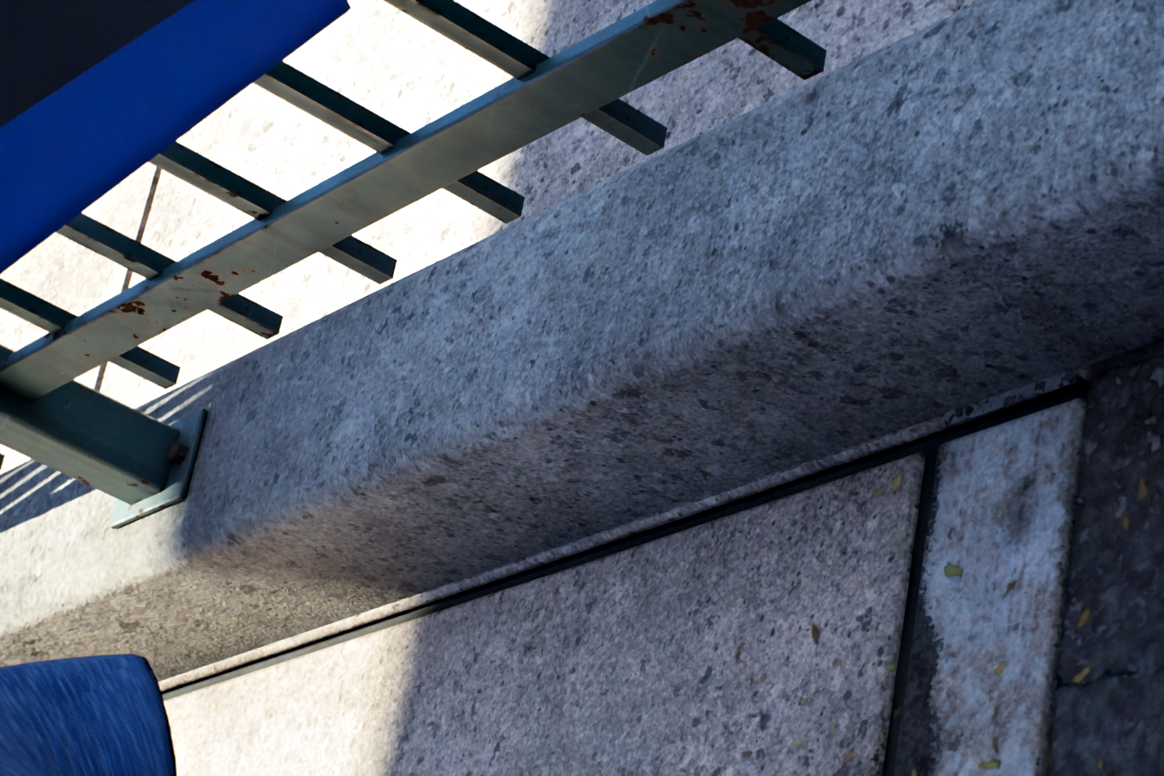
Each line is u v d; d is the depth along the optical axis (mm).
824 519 1641
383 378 1844
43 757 705
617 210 1701
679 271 1619
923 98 1502
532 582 1856
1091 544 1455
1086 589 1444
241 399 1996
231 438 1983
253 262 1733
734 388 1610
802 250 1532
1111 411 1485
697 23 1427
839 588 1604
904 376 1562
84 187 74
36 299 1865
